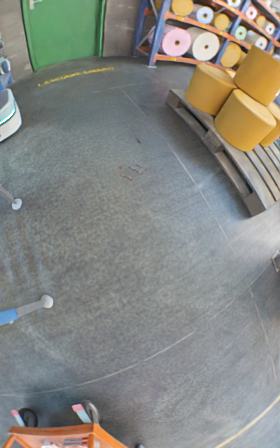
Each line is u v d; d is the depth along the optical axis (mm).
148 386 570
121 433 411
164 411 511
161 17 771
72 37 1019
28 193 776
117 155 928
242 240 894
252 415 469
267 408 482
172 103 1137
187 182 946
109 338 636
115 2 656
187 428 453
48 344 571
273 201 861
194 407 529
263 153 1007
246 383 599
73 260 721
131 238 795
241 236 901
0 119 675
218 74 764
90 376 551
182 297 745
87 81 1174
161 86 1290
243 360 660
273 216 1008
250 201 923
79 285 691
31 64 1120
